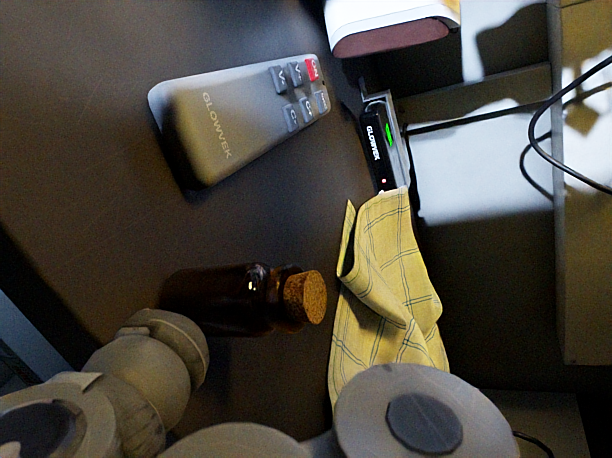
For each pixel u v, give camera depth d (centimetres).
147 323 8.7
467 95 45.4
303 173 25.0
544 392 71.5
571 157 40.7
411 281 41.4
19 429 5.6
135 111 13.3
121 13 13.1
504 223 55.5
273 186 21.3
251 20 21.0
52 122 10.6
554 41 38.0
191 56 16.2
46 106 10.5
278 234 21.3
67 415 5.9
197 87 14.2
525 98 43.6
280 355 20.1
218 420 15.4
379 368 5.6
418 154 53.8
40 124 10.3
